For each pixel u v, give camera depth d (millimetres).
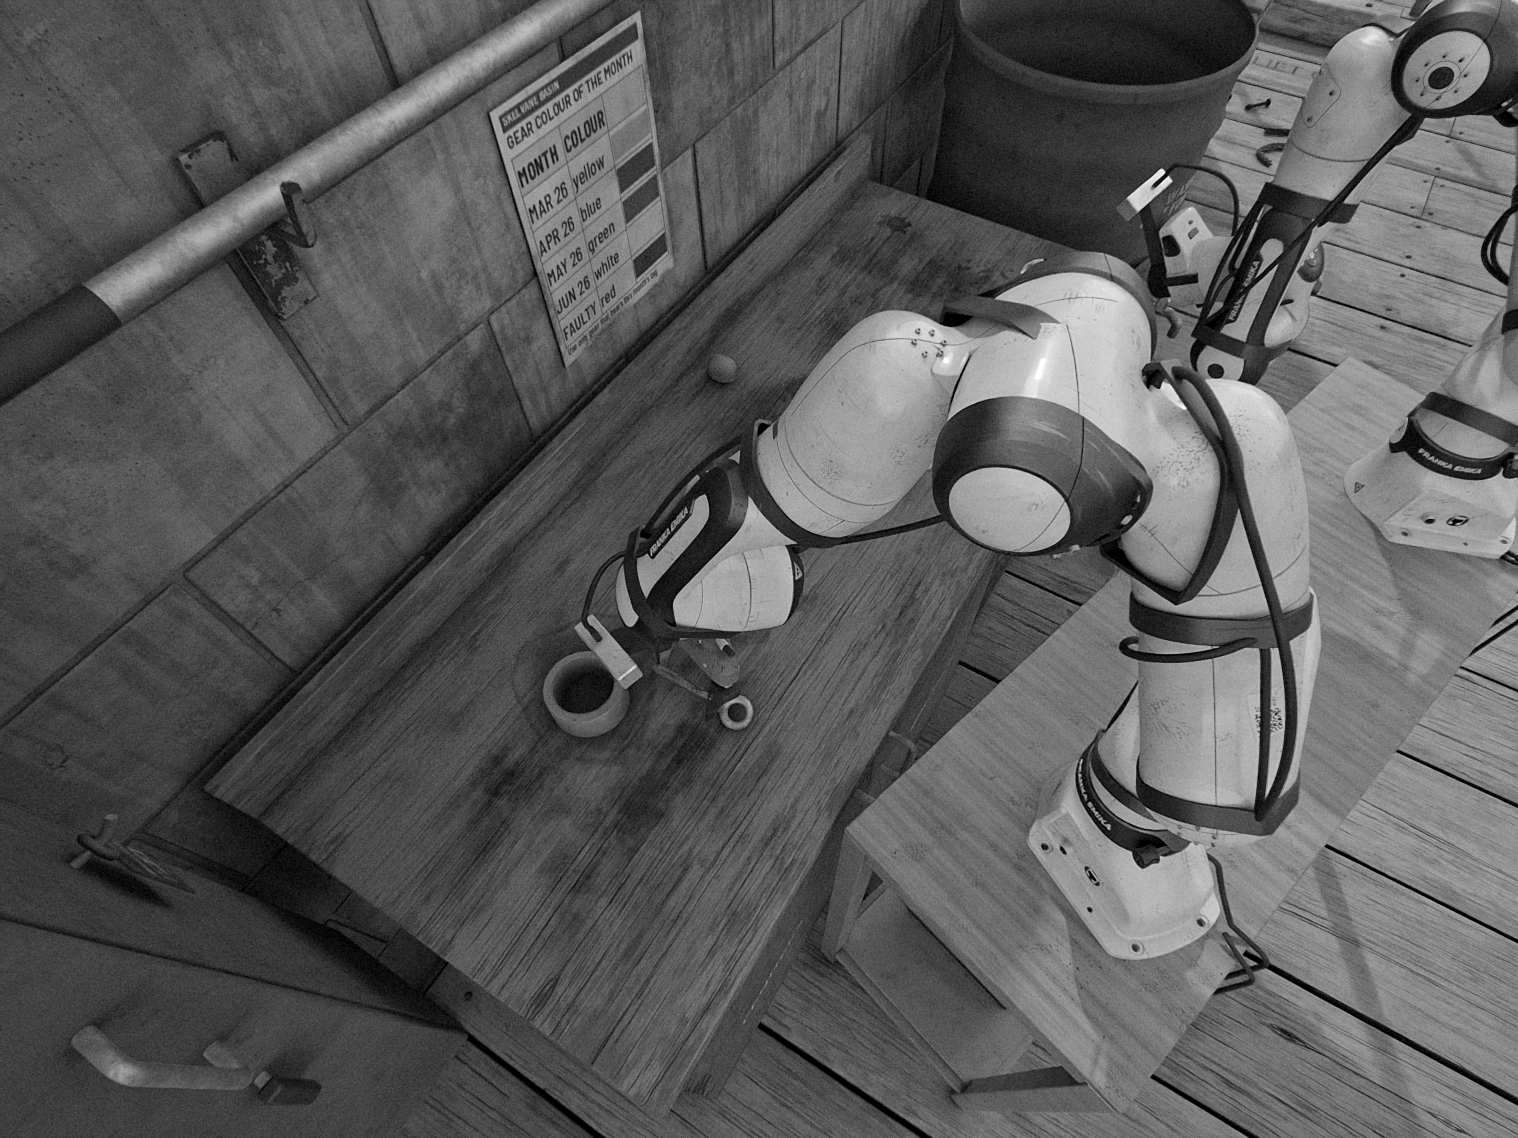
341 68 738
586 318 1184
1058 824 916
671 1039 871
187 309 718
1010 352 474
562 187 1029
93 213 628
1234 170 3173
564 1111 1596
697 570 693
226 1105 707
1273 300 1048
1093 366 461
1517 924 1744
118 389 699
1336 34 3615
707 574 709
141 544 776
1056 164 1574
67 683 774
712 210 1344
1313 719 1029
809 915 1441
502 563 1187
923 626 1131
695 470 713
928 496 1249
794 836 982
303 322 816
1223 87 1516
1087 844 872
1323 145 939
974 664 2065
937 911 911
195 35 633
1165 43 1794
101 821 872
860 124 1669
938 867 936
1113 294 501
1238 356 1105
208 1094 678
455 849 974
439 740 1046
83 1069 549
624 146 1092
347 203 800
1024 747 1011
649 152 1140
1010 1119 1565
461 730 1053
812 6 1328
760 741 1044
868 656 1107
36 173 588
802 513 615
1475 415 1020
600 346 1250
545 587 1165
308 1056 786
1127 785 777
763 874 959
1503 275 996
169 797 941
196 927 698
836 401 538
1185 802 606
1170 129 1524
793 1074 1604
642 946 918
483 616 1141
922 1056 1619
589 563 1186
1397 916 1753
